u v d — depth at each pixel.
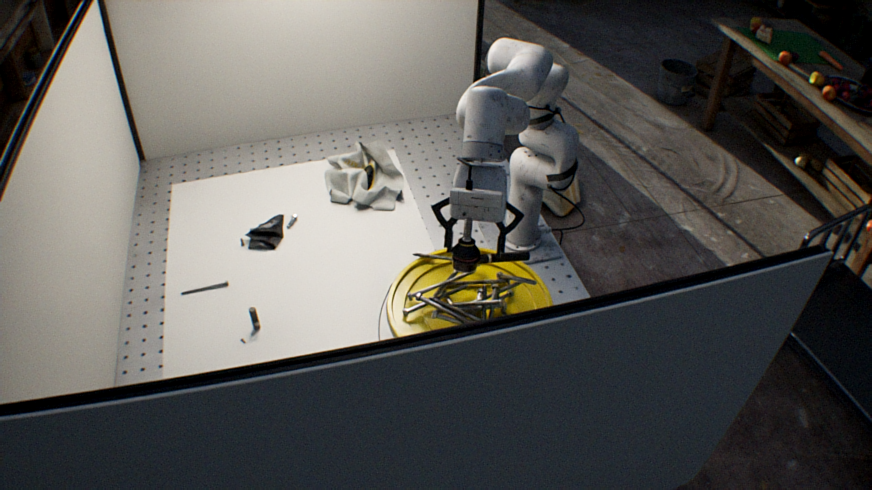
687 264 3.114
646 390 0.953
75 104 1.499
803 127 3.510
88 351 1.352
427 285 1.274
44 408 0.643
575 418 0.947
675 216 3.396
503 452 0.957
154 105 2.100
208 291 1.753
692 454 1.220
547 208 3.423
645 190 3.563
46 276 1.171
